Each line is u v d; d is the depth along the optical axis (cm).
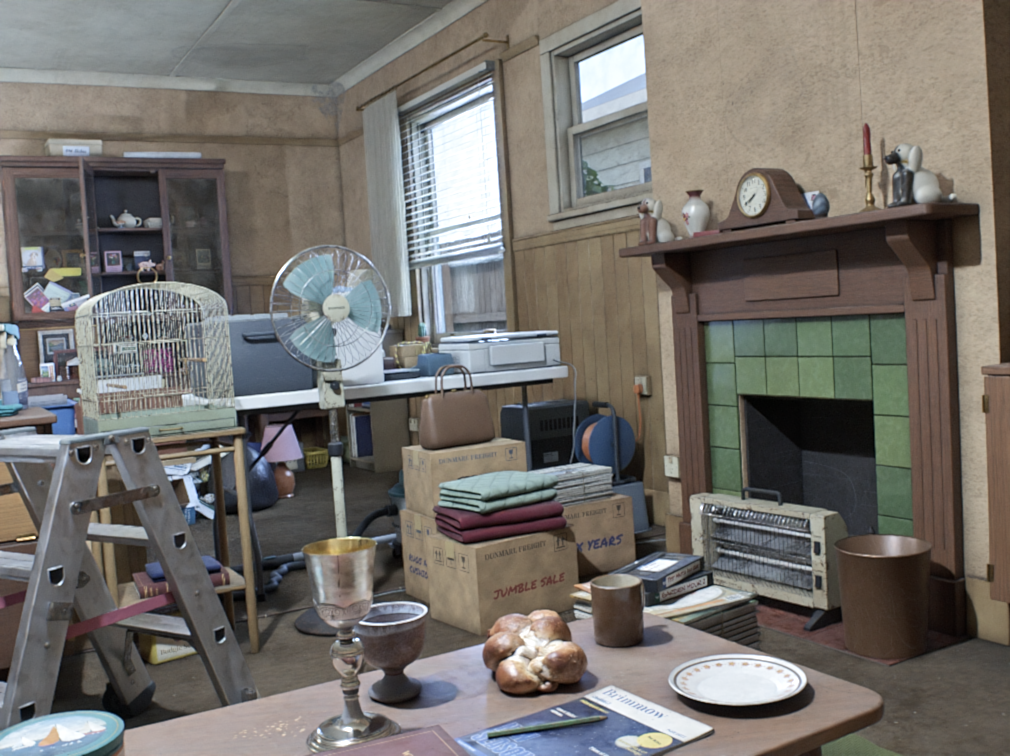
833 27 294.7
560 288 494.9
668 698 127.7
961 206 254.8
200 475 538.4
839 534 286.8
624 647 148.5
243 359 349.0
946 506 269.9
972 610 268.4
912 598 254.4
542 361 413.5
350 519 498.8
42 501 230.2
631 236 442.4
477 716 125.9
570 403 469.2
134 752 120.3
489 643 137.4
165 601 216.4
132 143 662.3
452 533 313.4
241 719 129.3
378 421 650.6
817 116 303.2
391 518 494.9
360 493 575.8
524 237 518.3
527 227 519.0
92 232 623.6
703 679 131.8
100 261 650.5
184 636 229.2
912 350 275.5
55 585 188.7
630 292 446.5
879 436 291.8
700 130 348.9
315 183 728.0
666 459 376.0
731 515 324.7
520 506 316.1
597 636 150.2
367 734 118.5
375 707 130.9
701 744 113.3
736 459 345.5
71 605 191.5
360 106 655.8
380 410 651.2
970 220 261.4
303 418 725.0
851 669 252.5
